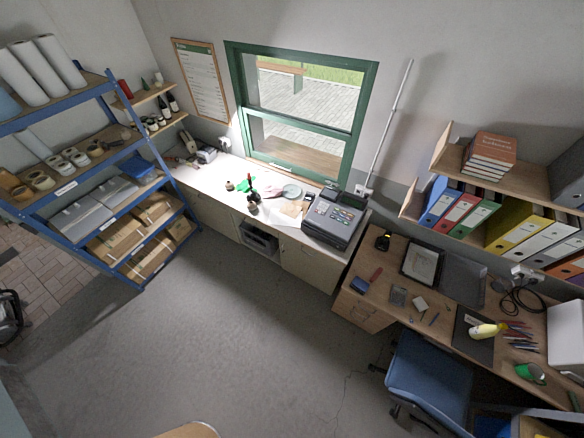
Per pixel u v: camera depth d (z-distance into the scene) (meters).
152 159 2.400
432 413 1.066
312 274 2.064
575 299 1.437
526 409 1.255
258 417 1.744
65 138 1.719
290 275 2.459
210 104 2.035
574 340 1.201
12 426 1.536
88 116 1.785
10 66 1.117
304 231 1.689
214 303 2.311
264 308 2.254
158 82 1.982
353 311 1.767
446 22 0.911
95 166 1.566
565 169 0.918
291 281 2.416
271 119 1.805
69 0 1.460
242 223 2.379
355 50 1.148
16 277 2.616
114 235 2.059
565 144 0.969
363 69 1.247
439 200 1.155
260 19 1.296
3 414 1.565
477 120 1.076
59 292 2.472
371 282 1.623
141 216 2.222
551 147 1.000
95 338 2.159
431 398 1.415
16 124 1.176
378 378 1.857
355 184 1.770
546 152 1.021
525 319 1.428
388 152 1.435
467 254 1.651
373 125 1.366
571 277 1.063
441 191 1.137
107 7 1.627
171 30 1.702
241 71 1.695
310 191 1.989
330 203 1.646
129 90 1.865
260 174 2.166
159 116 2.123
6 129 1.154
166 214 2.376
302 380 1.875
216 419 1.749
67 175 1.513
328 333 2.084
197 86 1.963
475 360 1.309
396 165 1.467
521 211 1.048
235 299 2.325
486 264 1.621
